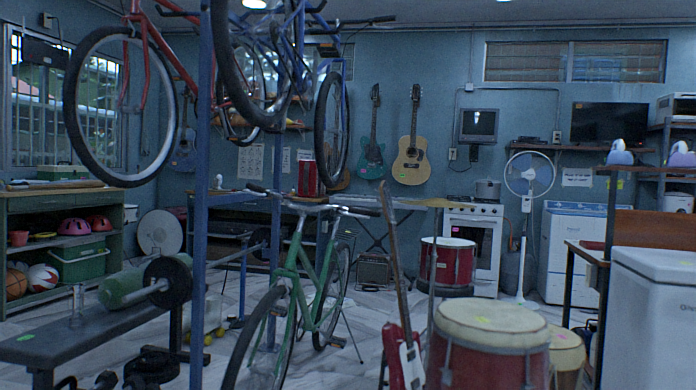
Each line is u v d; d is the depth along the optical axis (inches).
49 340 65.89
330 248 95.46
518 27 171.69
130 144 190.08
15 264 133.07
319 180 177.11
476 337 43.36
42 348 63.11
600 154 167.48
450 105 178.56
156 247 189.18
